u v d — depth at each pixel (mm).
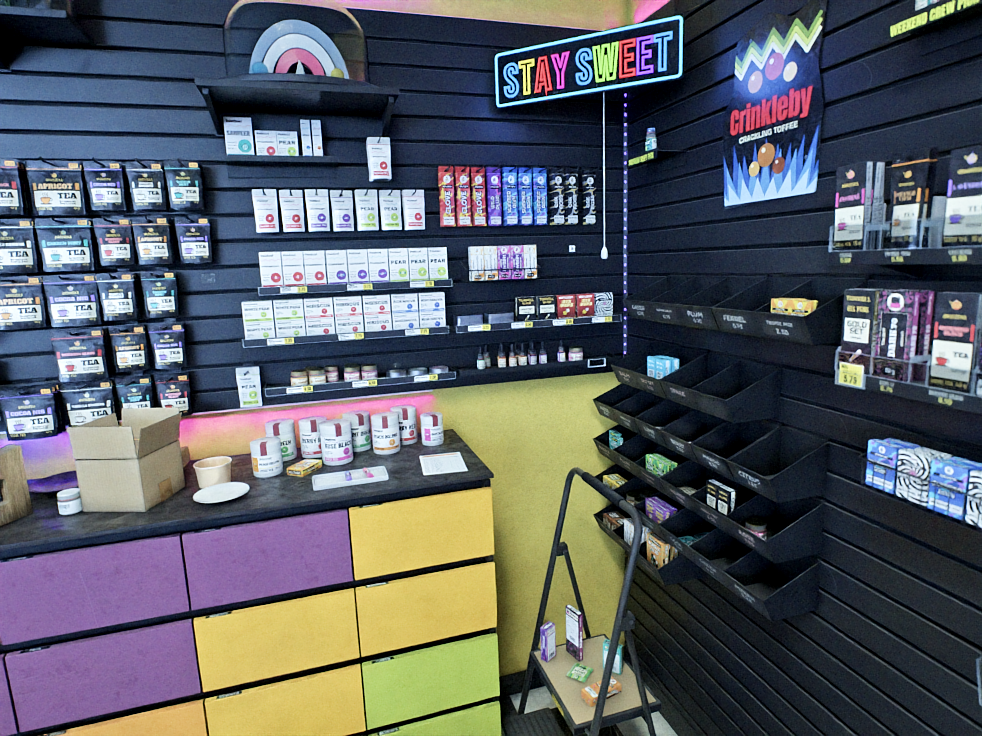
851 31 1221
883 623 1267
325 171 1811
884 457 1083
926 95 1087
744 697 1732
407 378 1882
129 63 1619
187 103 1676
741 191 1565
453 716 1710
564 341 2149
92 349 1624
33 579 1323
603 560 2372
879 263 1027
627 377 1929
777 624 1576
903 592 1216
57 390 1658
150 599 1405
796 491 1359
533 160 2011
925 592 1170
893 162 1000
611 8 2033
